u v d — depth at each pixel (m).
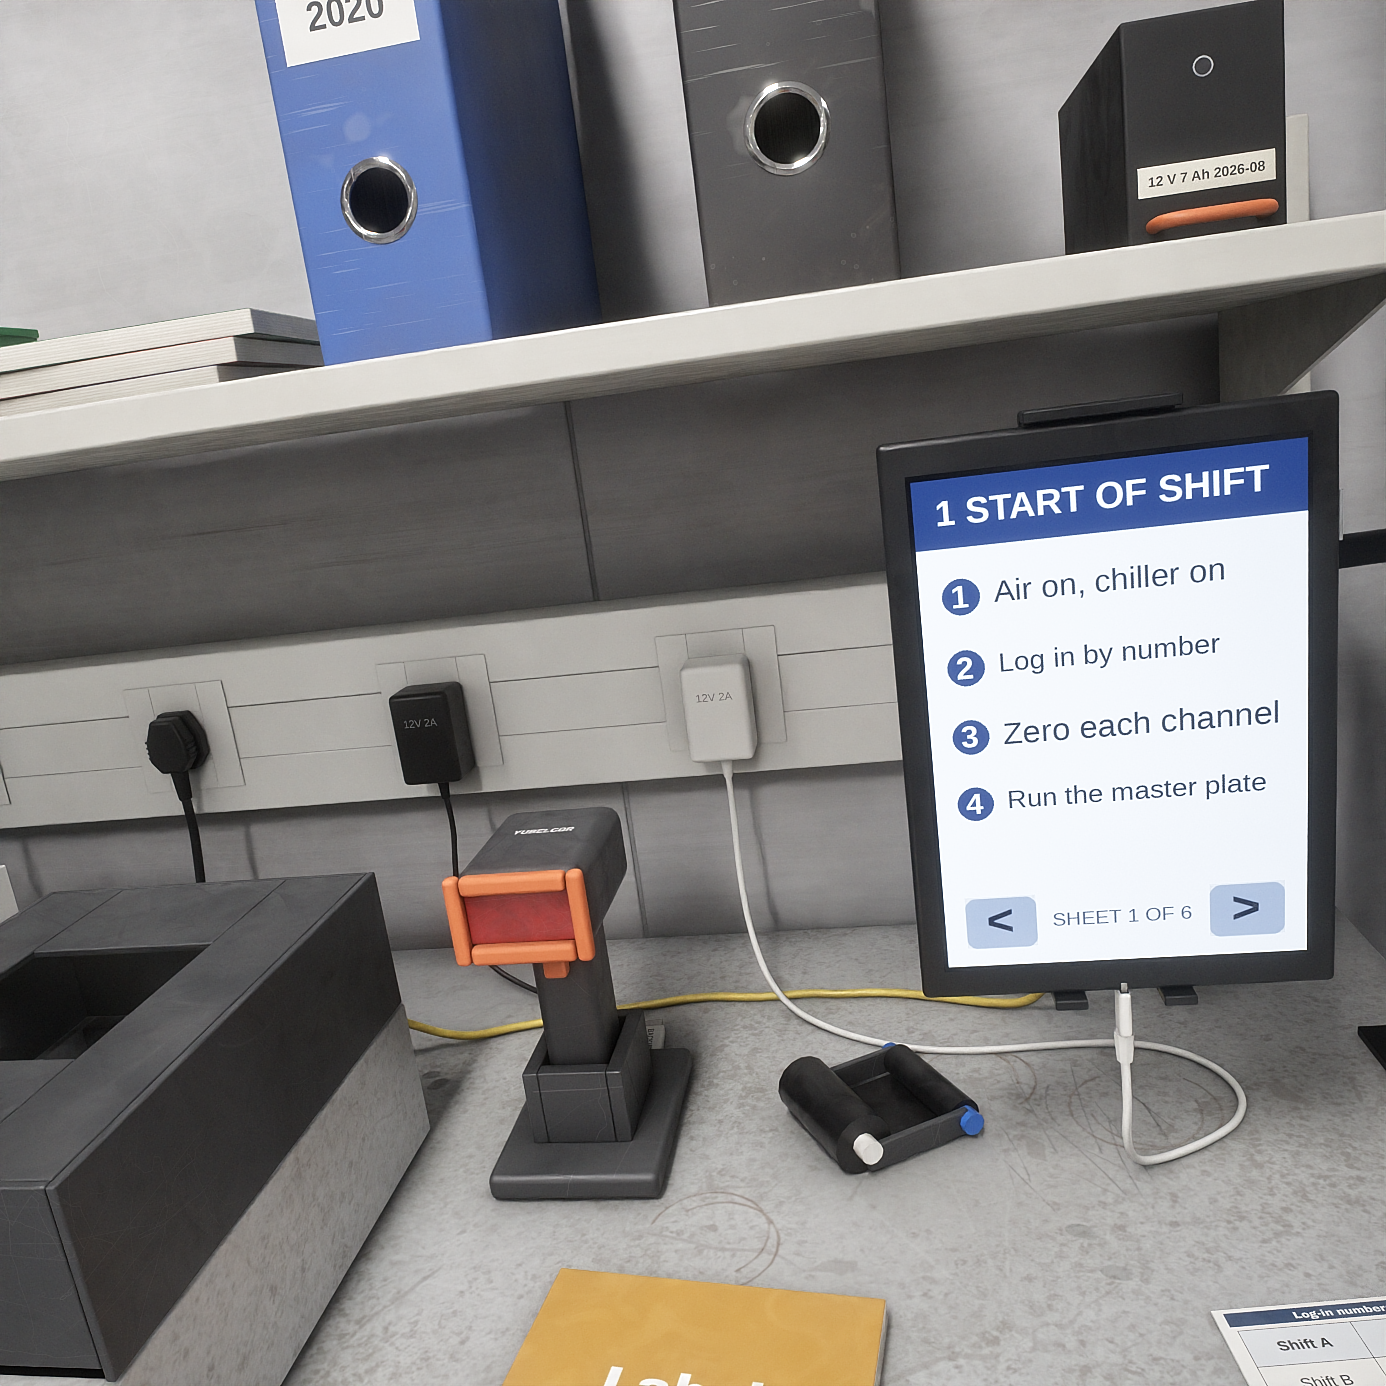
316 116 0.461
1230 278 0.422
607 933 0.878
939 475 0.451
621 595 0.807
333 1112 0.540
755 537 0.783
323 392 0.484
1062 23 0.676
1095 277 0.429
